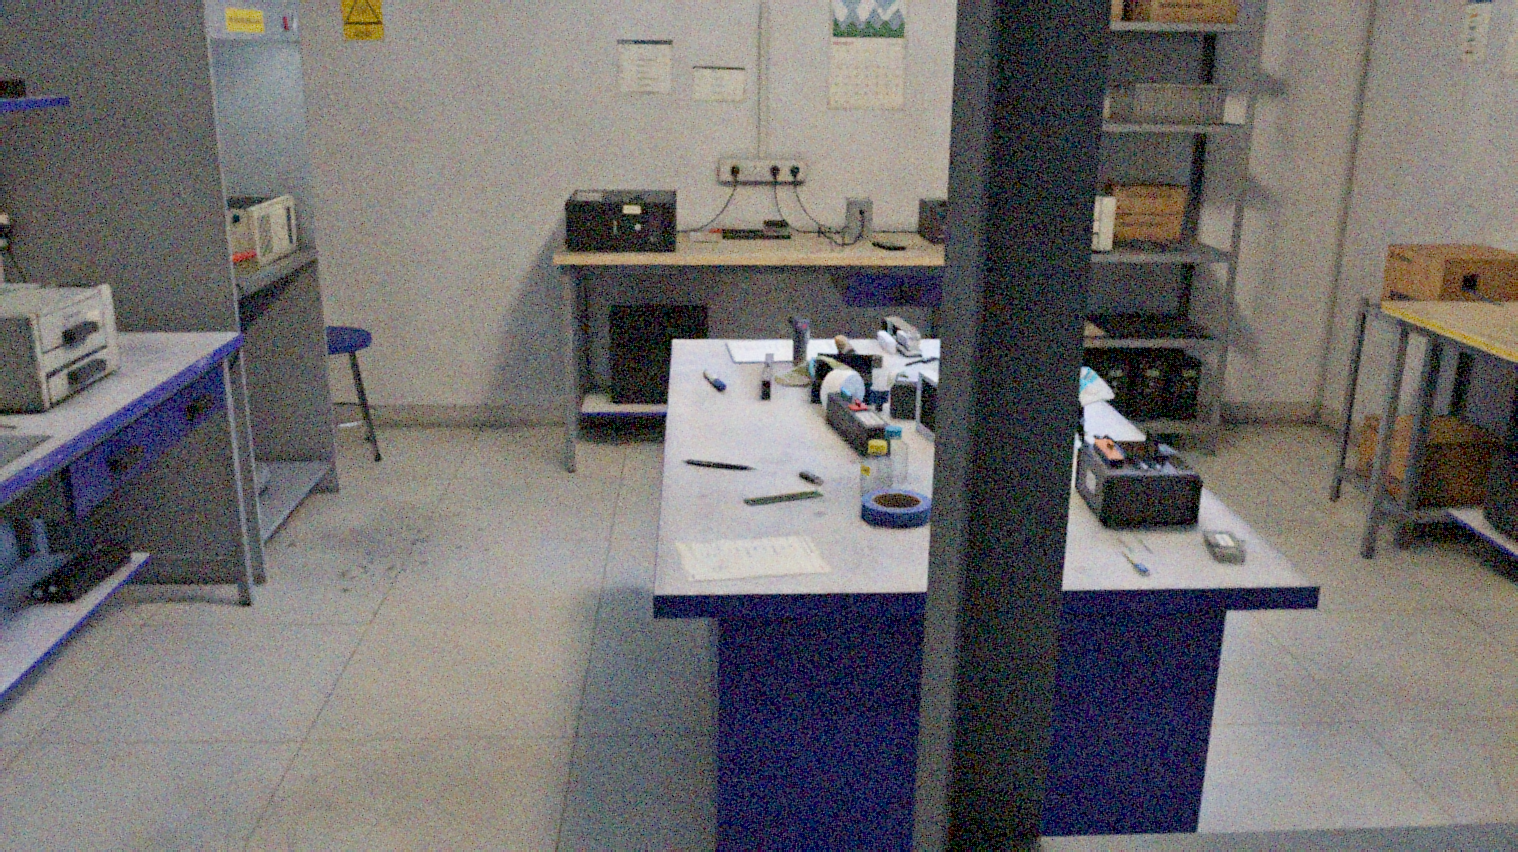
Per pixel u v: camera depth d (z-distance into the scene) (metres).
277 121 3.970
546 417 5.139
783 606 1.728
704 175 4.896
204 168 3.250
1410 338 4.613
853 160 4.909
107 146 3.220
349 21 4.662
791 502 2.074
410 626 3.340
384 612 3.423
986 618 0.330
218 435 3.457
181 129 3.219
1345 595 3.598
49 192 3.246
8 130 3.195
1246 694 3.029
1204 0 4.460
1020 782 0.345
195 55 3.168
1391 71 4.721
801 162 4.867
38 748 2.724
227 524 3.532
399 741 2.781
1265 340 5.209
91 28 3.136
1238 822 2.516
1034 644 0.333
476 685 3.033
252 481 3.500
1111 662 1.881
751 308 5.057
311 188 4.036
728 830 1.930
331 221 4.871
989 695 0.336
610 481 4.494
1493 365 4.123
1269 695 3.024
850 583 1.758
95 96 3.183
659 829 2.478
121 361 2.958
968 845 0.344
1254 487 4.509
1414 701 3.000
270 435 4.264
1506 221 4.049
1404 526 3.925
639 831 2.470
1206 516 2.031
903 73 4.822
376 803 2.549
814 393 2.653
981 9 0.261
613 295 5.013
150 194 3.261
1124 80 4.874
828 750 1.899
